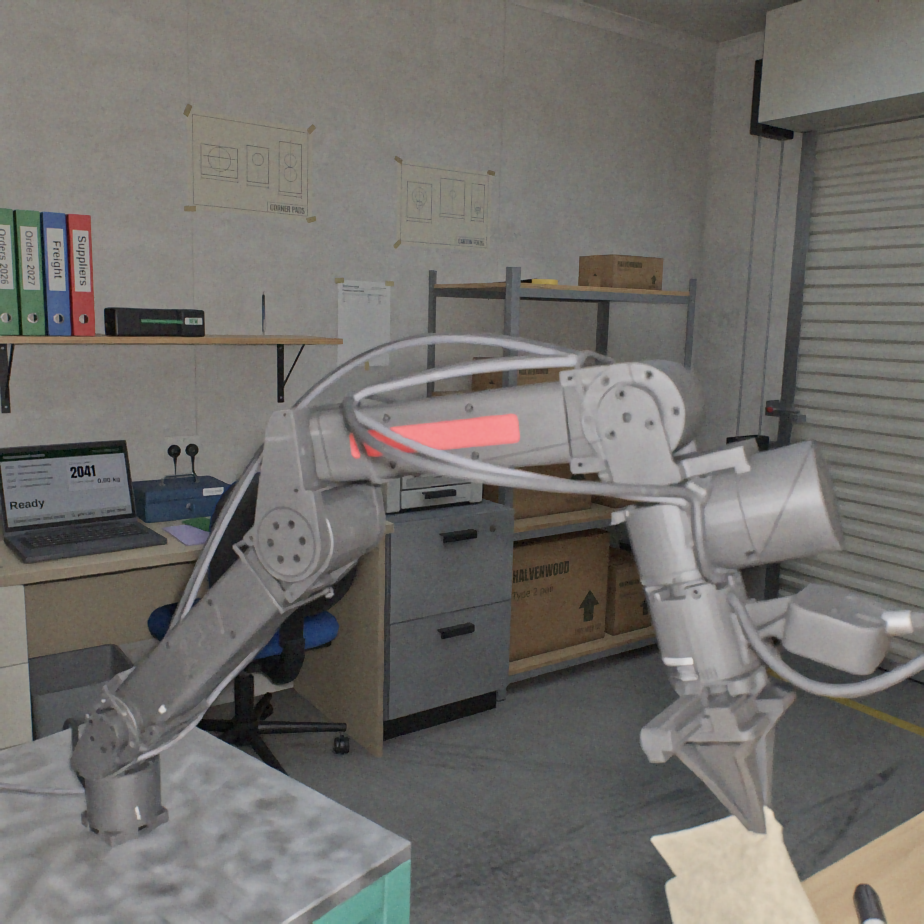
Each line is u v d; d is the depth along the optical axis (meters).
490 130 3.354
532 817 2.411
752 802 0.512
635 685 3.297
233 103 2.784
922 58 2.897
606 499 3.448
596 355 0.538
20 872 0.704
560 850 2.265
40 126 2.485
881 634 0.449
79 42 2.511
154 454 2.802
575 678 3.346
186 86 2.695
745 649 0.496
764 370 3.907
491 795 2.516
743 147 3.912
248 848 0.744
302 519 0.595
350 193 3.060
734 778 0.520
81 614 2.684
